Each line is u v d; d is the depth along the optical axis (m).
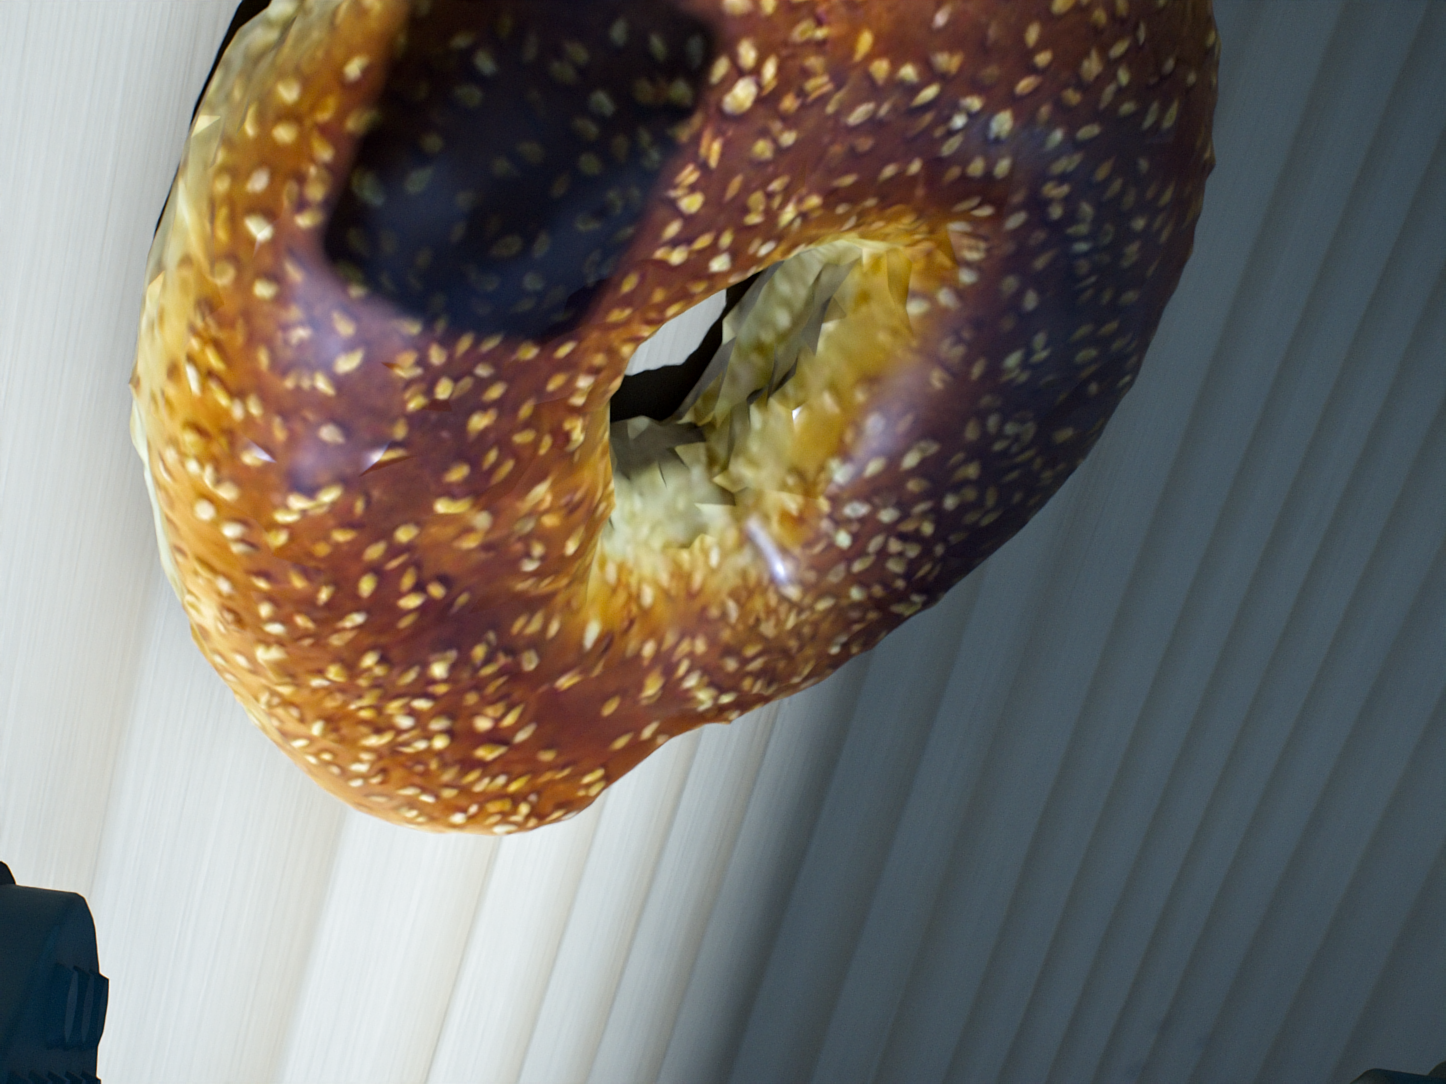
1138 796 0.380
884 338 0.283
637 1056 0.363
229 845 0.313
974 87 0.258
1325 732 0.391
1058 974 0.394
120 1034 0.321
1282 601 0.372
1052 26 0.259
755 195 0.255
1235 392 0.346
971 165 0.264
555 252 0.249
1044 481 0.297
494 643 0.278
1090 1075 0.410
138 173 0.264
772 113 0.250
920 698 0.351
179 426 0.260
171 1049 0.326
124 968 0.316
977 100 0.259
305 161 0.246
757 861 0.353
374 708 0.277
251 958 0.324
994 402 0.285
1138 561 0.355
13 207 0.260
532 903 0.339
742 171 0.252
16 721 0.291
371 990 0.335
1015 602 0.349
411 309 0.249
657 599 0.290
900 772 0.356
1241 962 0.412
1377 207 0.340
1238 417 0.349
